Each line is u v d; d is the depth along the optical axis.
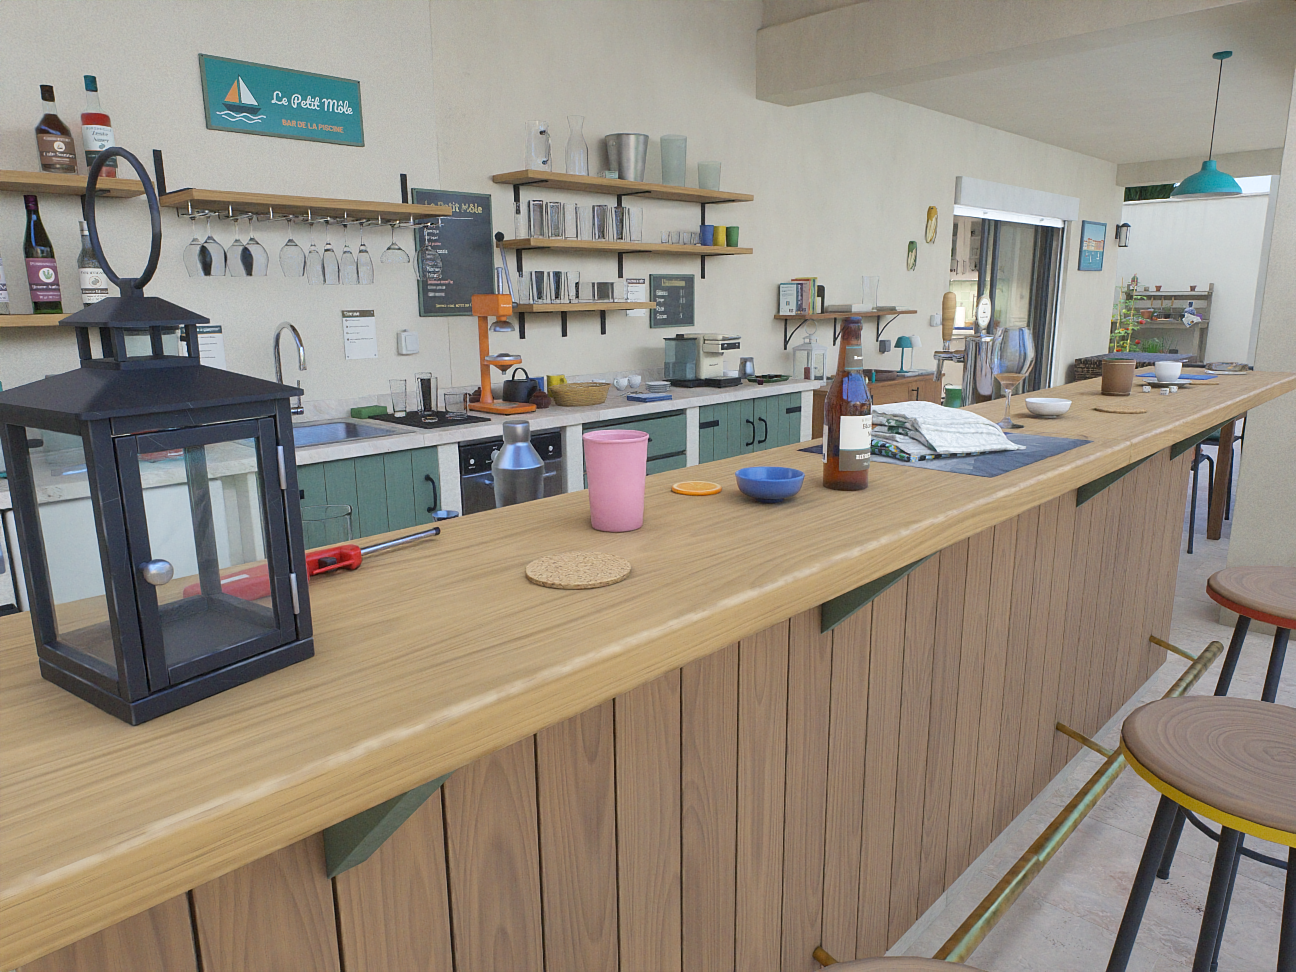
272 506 0.603
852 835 1.527
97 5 2.559
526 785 0.957
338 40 3.071
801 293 5.008
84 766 0.497
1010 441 1.516
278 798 0.482
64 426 0.518
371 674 0.613
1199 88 5.463
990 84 5.297
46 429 0.533
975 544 1.724
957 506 1.071
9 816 0.449
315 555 0.829
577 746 1.005
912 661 1.598
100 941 0.665
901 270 6.047
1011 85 5.329
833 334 5.560
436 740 0.553
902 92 5.485
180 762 0.500
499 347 3.745
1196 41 4.418
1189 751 1.121
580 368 4.088
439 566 0.856
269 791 0.479
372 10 3.142
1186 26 3.475
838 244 5.455
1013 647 1.954
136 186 2.487
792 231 5.100
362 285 3.265
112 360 0.565
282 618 0.619
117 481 0.517
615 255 4.143
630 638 0.675
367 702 0.571
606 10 3.896
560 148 3.824
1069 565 2.146
